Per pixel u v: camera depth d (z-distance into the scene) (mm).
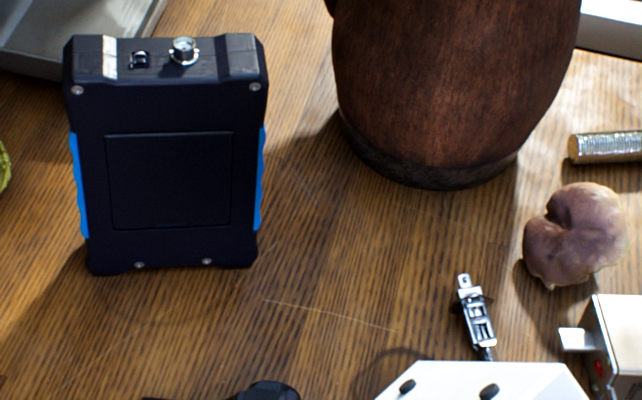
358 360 500
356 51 532
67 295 512
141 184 474
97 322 502
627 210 584
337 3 560
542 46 506
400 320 519
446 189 579
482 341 503
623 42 714
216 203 490
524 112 533
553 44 511
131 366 488
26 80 612
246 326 508
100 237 497
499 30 491
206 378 486
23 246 530
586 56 673
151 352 494
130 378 483
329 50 656
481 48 496
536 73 516
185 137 455
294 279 530
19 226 538
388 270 539
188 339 500
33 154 573
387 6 505
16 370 481
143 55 442
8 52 580
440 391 301
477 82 508
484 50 497
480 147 545
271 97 622
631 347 484
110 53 437
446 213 570
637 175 603
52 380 479
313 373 493
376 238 554
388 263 543
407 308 524
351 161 591
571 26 517
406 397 315
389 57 516
